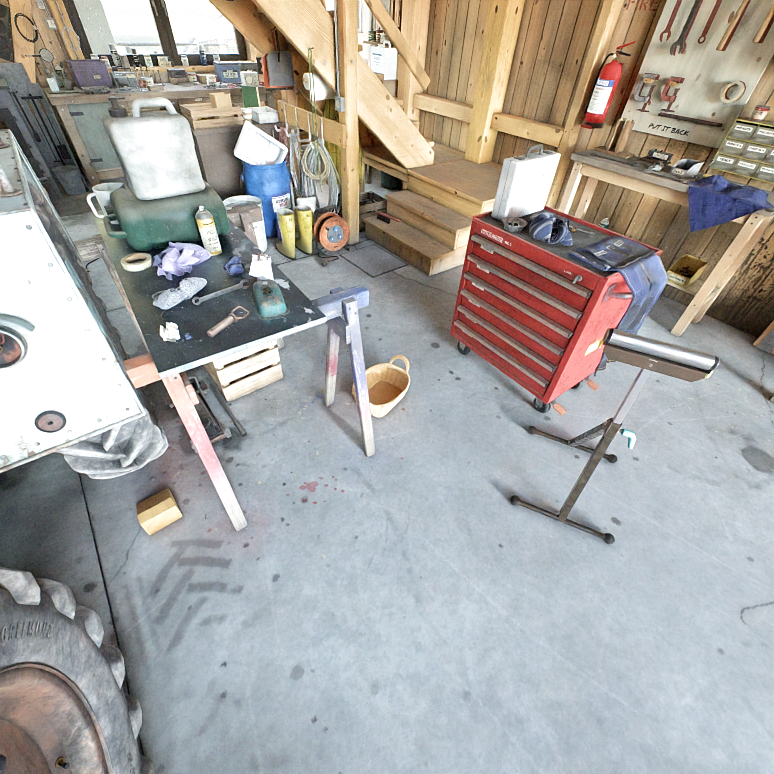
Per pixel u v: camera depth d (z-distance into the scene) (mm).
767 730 1231
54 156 4194
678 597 1506
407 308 2880
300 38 2544
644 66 2681
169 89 4221
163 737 1159
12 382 1004
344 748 1159
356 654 1328
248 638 1348
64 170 4157
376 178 5043
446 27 3772
